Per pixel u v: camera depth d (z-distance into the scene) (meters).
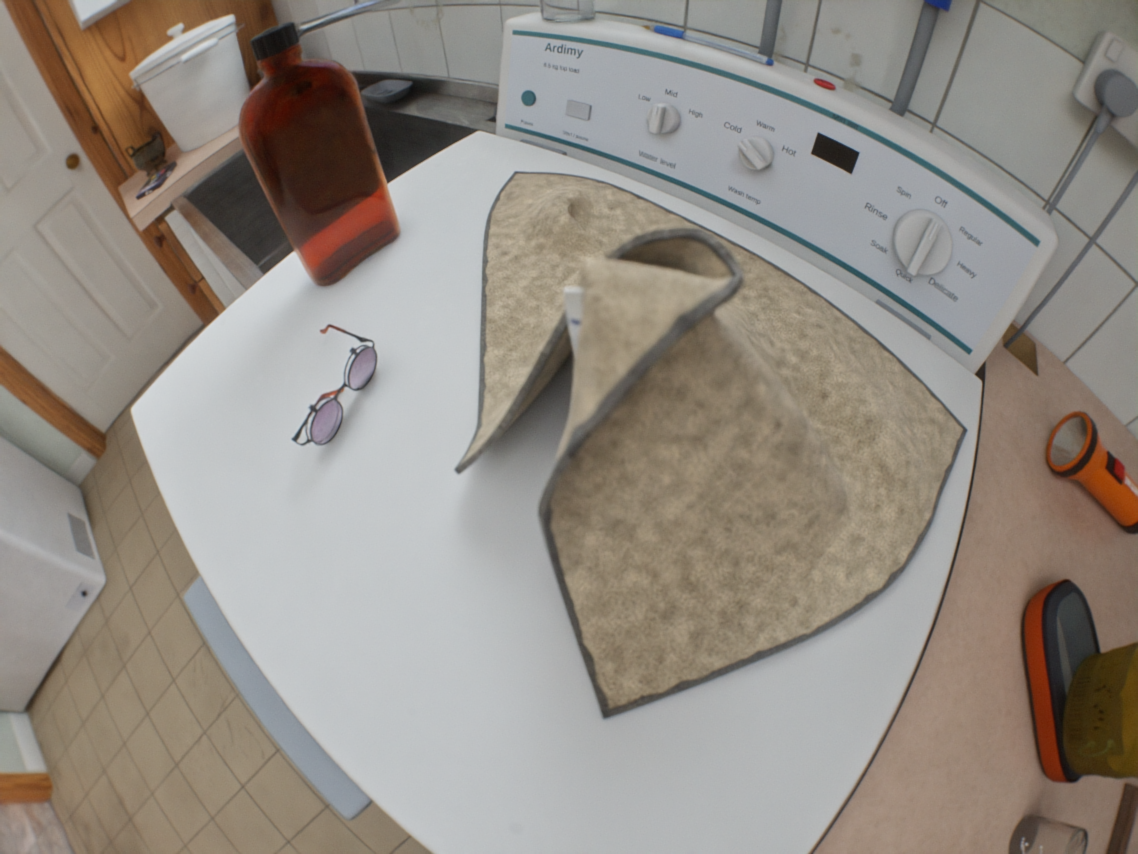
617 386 0.139
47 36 0.457
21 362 0.939
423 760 0.179
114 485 1.287
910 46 0.252
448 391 0.291
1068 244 0.241
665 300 0.140
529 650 0.210
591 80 0.393
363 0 0.627
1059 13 0.113
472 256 0.357
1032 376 0.305
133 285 1.295
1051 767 0.116
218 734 0.859
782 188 0.345
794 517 0.212
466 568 0.233
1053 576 0.204
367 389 0.296
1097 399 0.281
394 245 0.373
